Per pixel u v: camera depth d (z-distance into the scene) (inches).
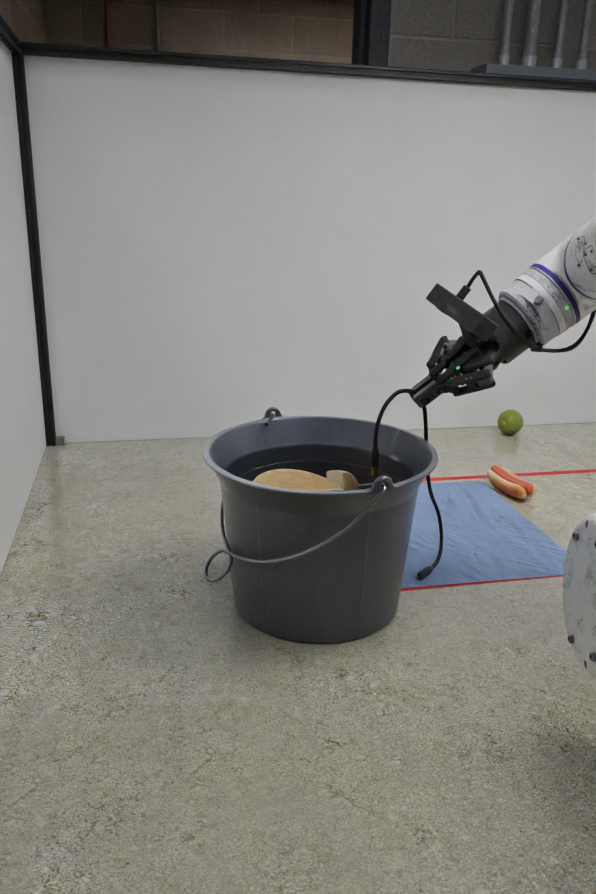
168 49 169.19
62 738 30.50
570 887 24.48
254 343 66.94
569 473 62.26
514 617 40.37
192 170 61.14
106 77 57.66
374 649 37.14
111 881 24.23
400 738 31.04
